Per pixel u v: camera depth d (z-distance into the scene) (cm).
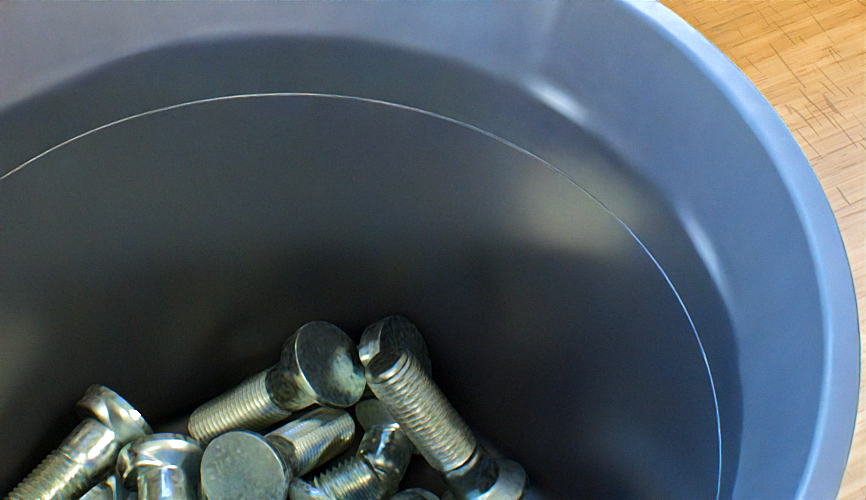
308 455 58.2
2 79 51.7
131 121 55.3
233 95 55.8
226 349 63.4
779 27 81.6
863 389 65.8
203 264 60.3
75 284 57.8
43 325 57.5
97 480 57.5
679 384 50.2
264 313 62.5
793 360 41.7
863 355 67.0
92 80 53.6
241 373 64.4
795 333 42.2
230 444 55.7
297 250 60.6
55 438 60.4
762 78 79.0
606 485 57.6
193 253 59.8
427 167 56.8
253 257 60.6
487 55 52.8
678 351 50.0
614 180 51.2
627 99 50.0
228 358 63.7
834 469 37.6
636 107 49.7
